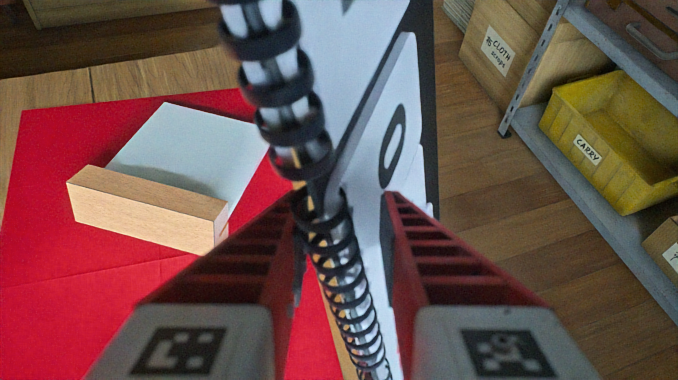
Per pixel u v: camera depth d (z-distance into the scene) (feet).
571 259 4.583
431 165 0.689
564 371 0.198
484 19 5.733
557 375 0.195
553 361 0.204
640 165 4.936
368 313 0.446
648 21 3.724
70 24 6.146
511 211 4.879
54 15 5.998
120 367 0.199
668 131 4.845
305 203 0.417
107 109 2.009
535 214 4.881
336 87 0.319
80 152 1.857
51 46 5.867
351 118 0.367
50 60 5.712
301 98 0.255
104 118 1.976
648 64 3.776
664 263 4.151
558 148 5.007
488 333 0.221
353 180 0.366
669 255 4.086
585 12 4.178
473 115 5.721
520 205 4.937
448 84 6.045
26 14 6.209
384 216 0.398
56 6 5.908
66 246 1.608
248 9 0.229
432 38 0.565
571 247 4.668
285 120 0.281
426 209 0.697
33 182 1.755
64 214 1.683
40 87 2.059
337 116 0.329
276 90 0.246
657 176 4.859
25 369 1.365
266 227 0.353
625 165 4.301
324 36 0.290
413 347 0.252
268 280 0.269
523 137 5.186
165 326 0.225
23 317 1.454
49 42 5.911
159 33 6.198
